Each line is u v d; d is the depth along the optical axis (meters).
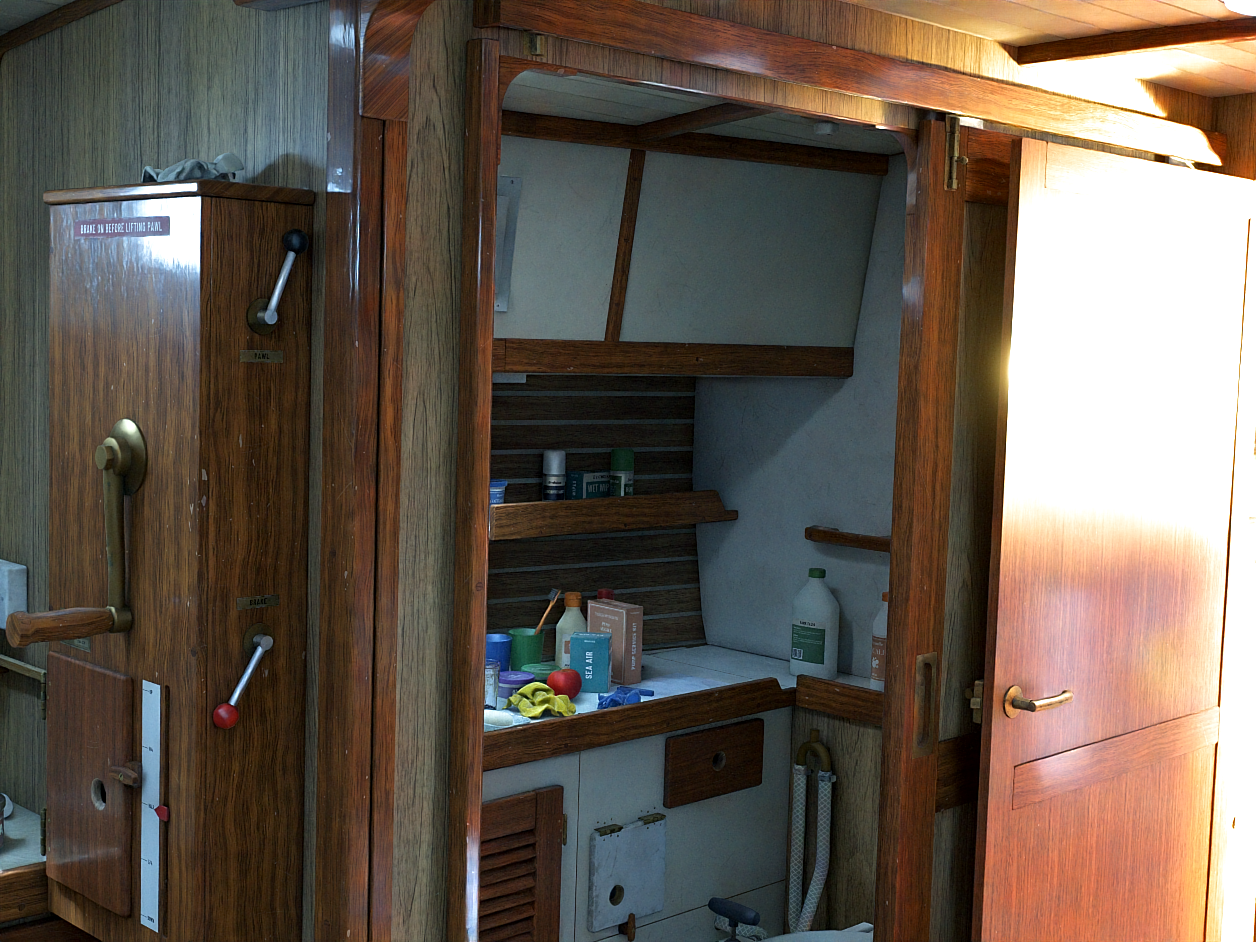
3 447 2.245
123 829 1.759
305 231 1.706
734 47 1.896
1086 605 2.435
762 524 3.533
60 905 1.889
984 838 2.290
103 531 1.785
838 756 3.162
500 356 2.876
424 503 1.692
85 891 1.822
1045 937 2.431
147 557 1.720
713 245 3.091
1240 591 2.780
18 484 2.217
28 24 2.135
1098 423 2.416
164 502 1.691
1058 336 2.319
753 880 3.197
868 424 3.325
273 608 1.716
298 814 1.760
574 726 2.800
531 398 3.424
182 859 1.693
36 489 2.181
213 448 1.652
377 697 1.663
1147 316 2.490
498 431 3.386
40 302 2.152
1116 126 2.502
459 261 1.698
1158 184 2.472
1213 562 2.710
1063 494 2.364
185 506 1.662
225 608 1.676
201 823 1.678
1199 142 2.687
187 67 1.875
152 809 1.731
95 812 1.799
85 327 1.796
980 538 2.377
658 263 3.031
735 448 3.578
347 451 1.626
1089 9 2.119
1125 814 2.571
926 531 2.271
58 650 1.870
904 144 2.233
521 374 2.960
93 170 2.038
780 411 3.486
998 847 2.312
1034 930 2.407
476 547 1.705
